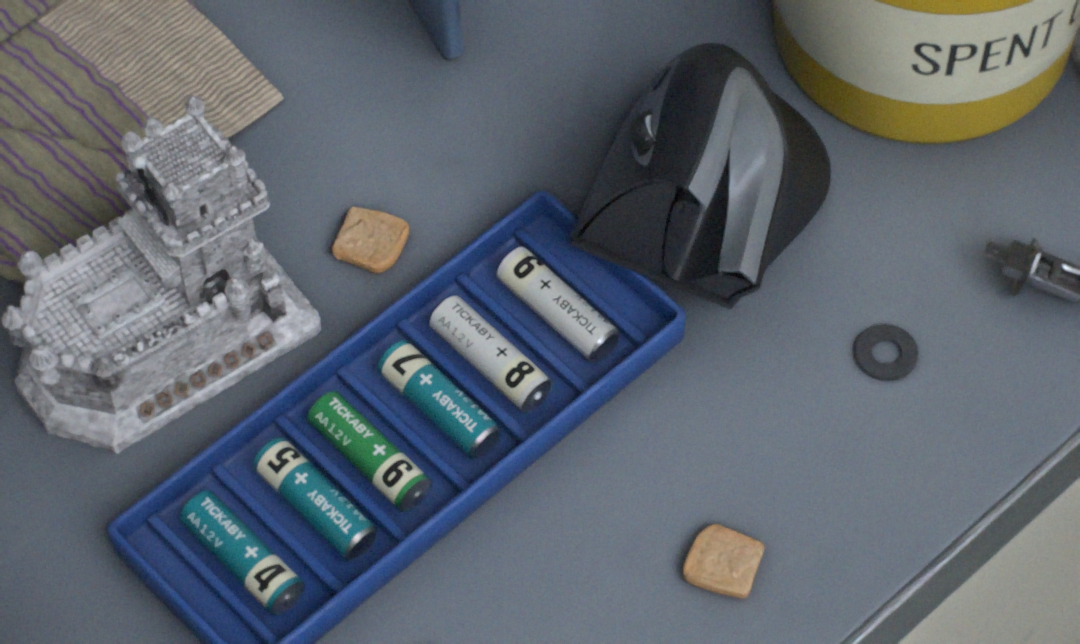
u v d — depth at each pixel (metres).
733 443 0.983
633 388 0.995
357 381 0.987
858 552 0.959
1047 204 1.035
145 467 0.979
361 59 1.074
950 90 1.015
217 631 0.941
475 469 0.973
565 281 1.012
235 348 0.991
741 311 1.012
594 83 1.067
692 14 1.084
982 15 0.976
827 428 0.985
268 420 0.979
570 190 1.041
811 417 0.988
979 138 1.052
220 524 0.946
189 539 0.960
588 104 1.062
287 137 1.055
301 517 0.964
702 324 1.009
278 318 0.995
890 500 0.970
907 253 1.024
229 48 1.073
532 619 0.947
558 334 1.002
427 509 0.965
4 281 1.021
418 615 0.948
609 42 1.077
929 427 0.985
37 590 0.954
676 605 0.949
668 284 0.998
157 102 1.058
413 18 1.084
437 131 1.055
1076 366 0.998
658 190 0.946
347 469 0.974
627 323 0.999
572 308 0.991
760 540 0.962
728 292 0.987
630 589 0.952
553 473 0.977
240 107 1.058
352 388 0.987
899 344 1.001
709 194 0.939
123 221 0.967
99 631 0.946
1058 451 0.980
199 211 0.947
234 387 0.996
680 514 0.968
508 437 0.980
